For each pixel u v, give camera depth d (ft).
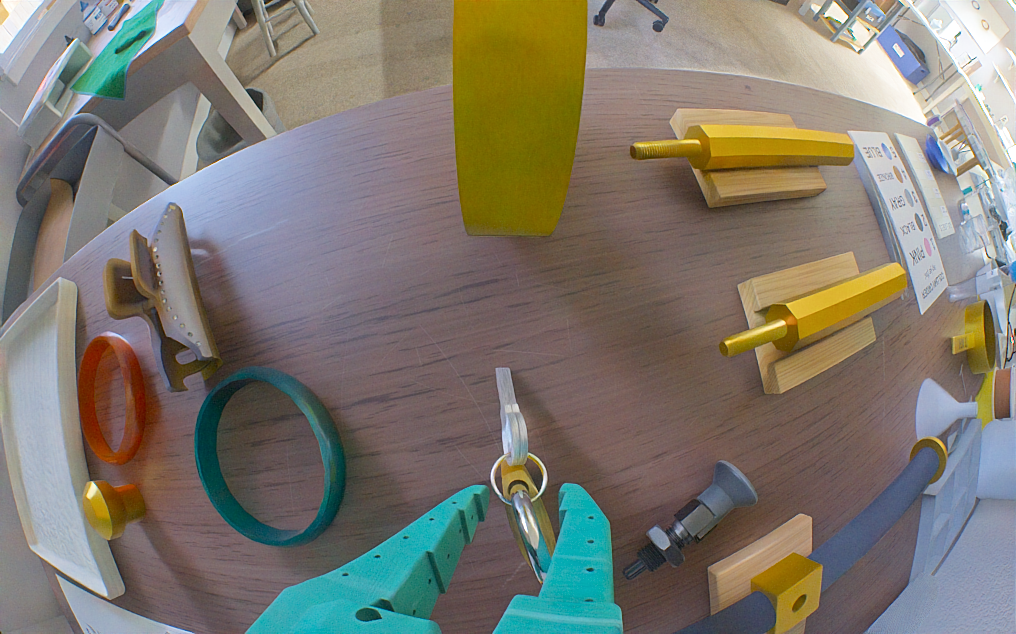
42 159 0.697
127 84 0.996
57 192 0.948
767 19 4.499
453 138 0.516
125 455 0.394
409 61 3.724
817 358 0.438
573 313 0.474
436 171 0.504
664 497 0.434
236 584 0.374
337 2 4.003
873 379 0.477
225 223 0.479
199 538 0.384
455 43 0.178
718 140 0.438
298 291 0.465
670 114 0.546
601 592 0.192
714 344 0.475
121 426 0.403
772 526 0.426
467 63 0.186
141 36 0.860
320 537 0.405
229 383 0.436
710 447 0.448
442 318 0.466
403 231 0.485
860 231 0.533
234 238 0.475
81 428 0.388
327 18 3.916
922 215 0.565
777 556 0.387
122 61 0.823
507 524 0.422
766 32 4.370
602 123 0.532
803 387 0.469
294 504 0.411
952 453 0.445
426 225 0.488
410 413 0.443
